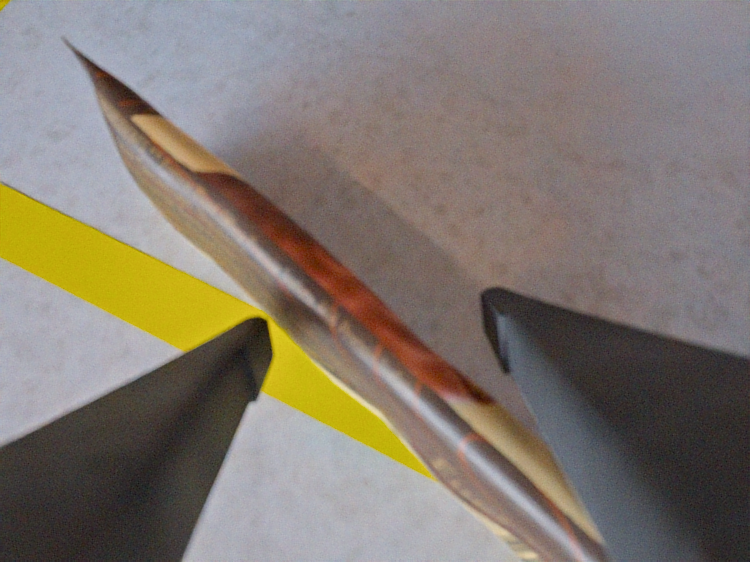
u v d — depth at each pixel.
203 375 0.088
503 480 0.092
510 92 0.190
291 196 0.176
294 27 0.201
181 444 0.071
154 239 0.172
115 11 0.204
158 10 0.204
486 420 0.094
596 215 0.173
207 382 0.086
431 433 0.098
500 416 0.095
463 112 0.187
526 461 0.091
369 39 0.198
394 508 0.144
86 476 0.060
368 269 0.167
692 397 0.060
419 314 0.162
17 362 0.158
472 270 0.167
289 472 0.147
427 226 0.172
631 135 0.183
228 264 0.121
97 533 0.052
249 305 0.164
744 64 0.193
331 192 0.177
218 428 0.085
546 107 0.188
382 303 0.104
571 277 0.166
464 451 0.094
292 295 0.106
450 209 0.174
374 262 0.168
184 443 0.072
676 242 0.170
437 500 0.145
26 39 0.199
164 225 0.173
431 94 0.190
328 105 0.189
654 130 0.184
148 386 0.086
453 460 0.098
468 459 0.094
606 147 0.182
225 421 0.089
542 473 0.091
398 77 0.192
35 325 0.162
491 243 0.170
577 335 0.084
